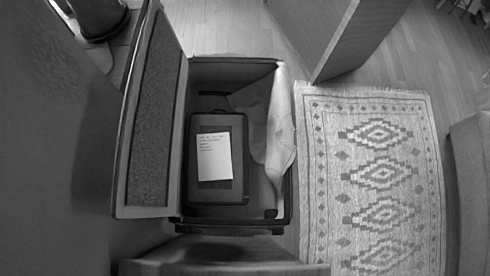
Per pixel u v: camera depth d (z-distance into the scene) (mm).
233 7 1785
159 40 505
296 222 1309
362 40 1197
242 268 490
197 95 918
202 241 995
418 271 1175
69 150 366
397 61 1662
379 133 1470
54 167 323
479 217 1003
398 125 1489
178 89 659
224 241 1022
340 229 1287
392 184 1364
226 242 994
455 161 1317
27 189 257
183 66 709
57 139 333
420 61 1676
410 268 1187
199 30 1710
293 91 1559
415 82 1608
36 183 278
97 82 455
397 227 1278
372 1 867
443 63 1686
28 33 245
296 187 1371
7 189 218
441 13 1908
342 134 1466
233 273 474
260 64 798
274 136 721
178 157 662
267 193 809
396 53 1687
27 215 250
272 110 785
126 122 393
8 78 220
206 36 1692
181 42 1676
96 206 448
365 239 1264
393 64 1652
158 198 498
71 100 369
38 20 260
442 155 1426
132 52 667
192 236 1140
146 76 452
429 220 1281
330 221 1303
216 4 1795
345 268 1213
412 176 1378
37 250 257
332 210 1322
